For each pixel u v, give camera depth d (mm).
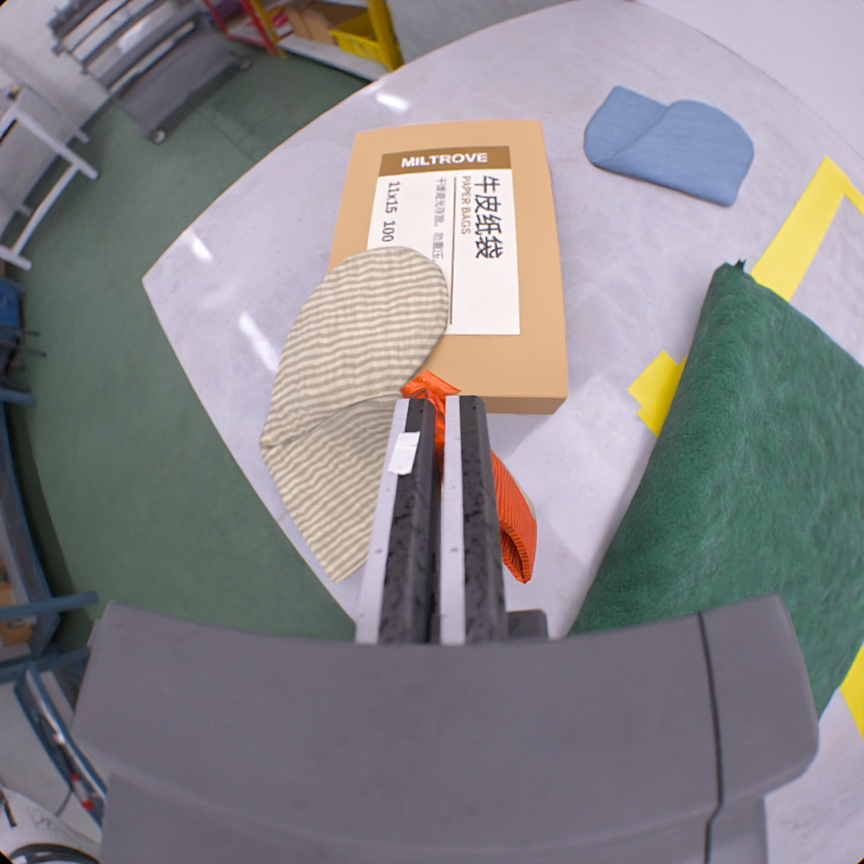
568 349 220
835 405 157
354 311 187
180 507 1128
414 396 96
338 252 201
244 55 1575
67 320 1412
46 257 1604
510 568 122
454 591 52
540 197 188
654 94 239
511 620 56
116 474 1199
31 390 1411
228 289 265
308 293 251
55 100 1407
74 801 641
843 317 189
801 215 203
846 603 141
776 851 116
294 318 250
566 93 250
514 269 184
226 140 1389
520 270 184
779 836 122
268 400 244
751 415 164
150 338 1256
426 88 271
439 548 82
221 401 251
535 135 196
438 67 275
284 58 1467
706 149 220
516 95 256
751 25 183
